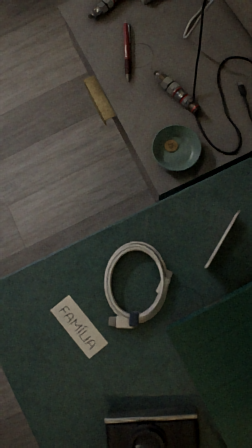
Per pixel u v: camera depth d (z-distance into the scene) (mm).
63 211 1598
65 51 1698
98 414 495
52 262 526
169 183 702
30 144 1649
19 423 1496
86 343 508
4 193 1628
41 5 1746
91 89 761
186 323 430
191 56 733
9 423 1499
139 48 744
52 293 521
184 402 489
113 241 524
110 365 503
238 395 432
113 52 746
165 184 703
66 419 497
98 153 1620
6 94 1691
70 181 1613
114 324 503
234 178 523
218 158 702
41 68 1696
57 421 498
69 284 521
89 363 505
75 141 1635
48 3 1744
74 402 500
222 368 431
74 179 1613
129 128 722
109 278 506
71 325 512
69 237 1582
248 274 505
